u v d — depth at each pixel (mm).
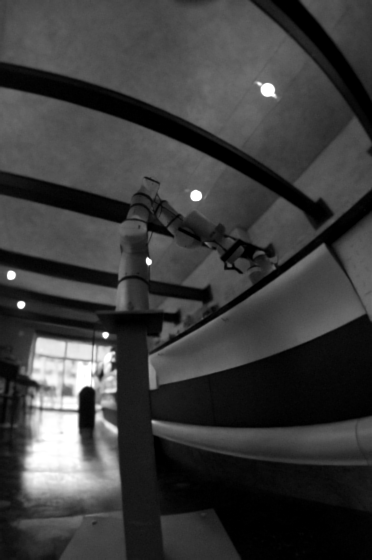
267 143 2692
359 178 2164
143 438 461
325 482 397
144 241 877
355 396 403
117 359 599
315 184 2858
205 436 808
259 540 290
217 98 2159
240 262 3805
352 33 1267
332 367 499
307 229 2913
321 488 396
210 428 836
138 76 1871
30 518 359
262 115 2339
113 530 368
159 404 1425
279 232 3436
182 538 336
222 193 3436
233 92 2092
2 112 1824
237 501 523
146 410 513
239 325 854
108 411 2802
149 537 277
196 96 2131
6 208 3068
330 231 558
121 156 2721
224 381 910
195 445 892
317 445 392
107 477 840
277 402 628
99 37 1435
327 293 564
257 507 453
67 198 2078
